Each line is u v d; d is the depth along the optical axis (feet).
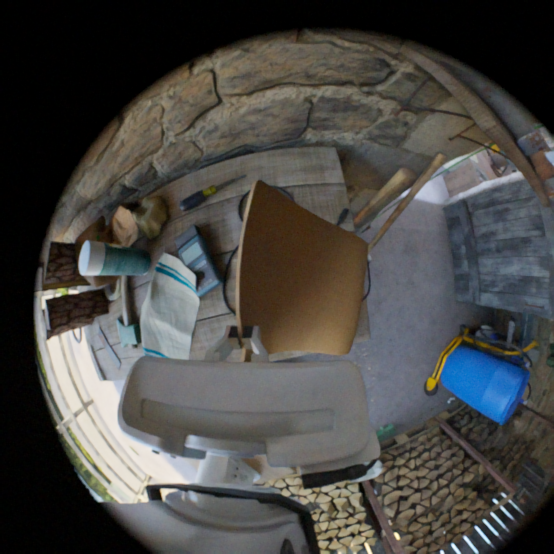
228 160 0.789
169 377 0.280
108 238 0.546
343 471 0.262
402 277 4.071
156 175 0.592
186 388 0.279
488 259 2.995
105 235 0.493
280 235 0.526
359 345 4.174
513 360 2.557
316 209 1.009
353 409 0.332
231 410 0.279
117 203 0.485
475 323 5.084
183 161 0.629
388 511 2.679
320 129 0.786
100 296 0.630
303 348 0.933
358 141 0.918
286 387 0.345
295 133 0.786
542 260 1.422
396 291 4.106
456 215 3.533
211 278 0.887
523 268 2.010
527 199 1.204
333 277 0.835
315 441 0.270
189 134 0.423
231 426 0.262
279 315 0.728
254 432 0.266
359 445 0.276
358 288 0.932
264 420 0.289
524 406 3.301
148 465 3.487
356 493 3.348
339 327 0.949
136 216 0.564
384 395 4.674
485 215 2.591
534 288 1.809
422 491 2.768
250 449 0.218
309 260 0.714
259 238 0.439
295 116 0.591
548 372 2.420
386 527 1.933
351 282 0.894
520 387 2.039
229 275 0.984
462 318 4.838
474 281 3.610
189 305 0.952
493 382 2.706
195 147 0.566
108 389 2.659
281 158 0.873
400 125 0.668
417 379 4.846
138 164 0.345
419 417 5.339
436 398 5.328
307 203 0.989
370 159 1.174
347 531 2.502
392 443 5.359
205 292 0.909
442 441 4.410
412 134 0.734
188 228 0.849
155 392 0.241
